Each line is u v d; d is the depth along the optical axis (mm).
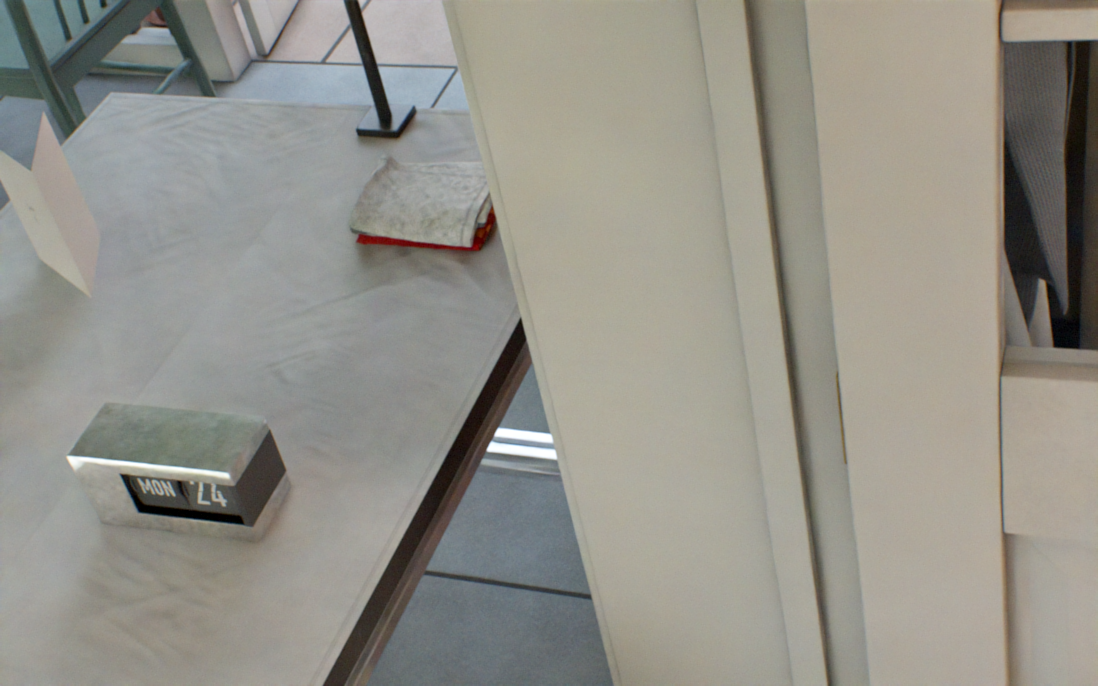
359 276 1903
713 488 1407
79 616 1579
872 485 1282
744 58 1099
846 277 1154
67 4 3343
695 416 1356
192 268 1977
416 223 1898
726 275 1244
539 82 1183
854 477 1282
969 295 1133
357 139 2126
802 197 1172
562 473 1467
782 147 1150
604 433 1407
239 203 2064
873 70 1040
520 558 2610
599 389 1373
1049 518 1250
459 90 3712
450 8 1171
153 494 1617
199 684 1487
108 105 2308
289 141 2153
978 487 1250
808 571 1420
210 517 1640
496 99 1206
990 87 1024
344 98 3778
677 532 1461
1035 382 1167
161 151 2191
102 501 1640
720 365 1308
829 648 1497
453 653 2492
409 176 1960
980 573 1311
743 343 1270
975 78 1023
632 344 1325
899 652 1404
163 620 1554
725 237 1220
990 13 992
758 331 1255
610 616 1576
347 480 1649
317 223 2000
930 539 1302
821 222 1181
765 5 1081
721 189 1179
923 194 1090
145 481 1607
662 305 1286
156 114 2266
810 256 1205
